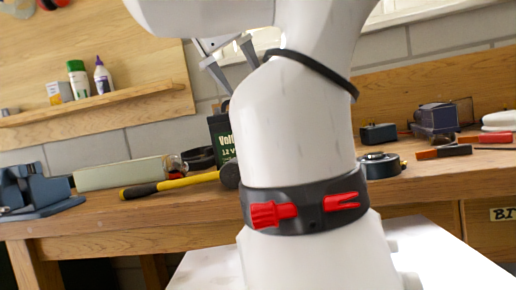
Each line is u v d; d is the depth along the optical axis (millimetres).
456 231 564
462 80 957
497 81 934
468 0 923
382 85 1015
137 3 251
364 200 264
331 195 247
